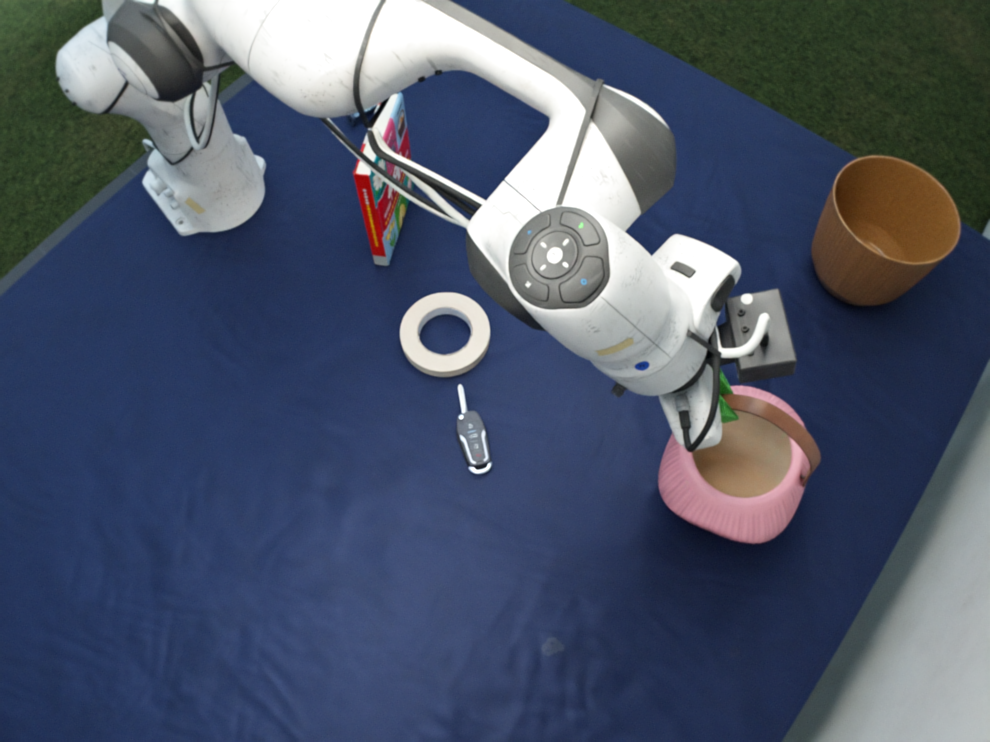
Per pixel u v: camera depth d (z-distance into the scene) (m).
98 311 1.135
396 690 0.903
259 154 1.268
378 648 0.925
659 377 0.575
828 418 1.057
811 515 0.996
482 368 1.091
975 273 1.167
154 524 0.990
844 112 2.536
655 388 0.594
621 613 0.944
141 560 0.969
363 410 1.063
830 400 1.069
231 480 1.018
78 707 0.884
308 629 0.934
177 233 1.197
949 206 1.030
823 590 0.953
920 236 1.102
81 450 1.035
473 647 0.926
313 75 0.555
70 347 1.108
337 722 0.886
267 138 1.283
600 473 1.024
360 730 0.882
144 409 1.063
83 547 0.975
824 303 1.139
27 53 2.708
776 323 0.608
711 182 1.239
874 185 1.107
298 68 0.554
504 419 1.058
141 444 1.040
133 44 0.610
